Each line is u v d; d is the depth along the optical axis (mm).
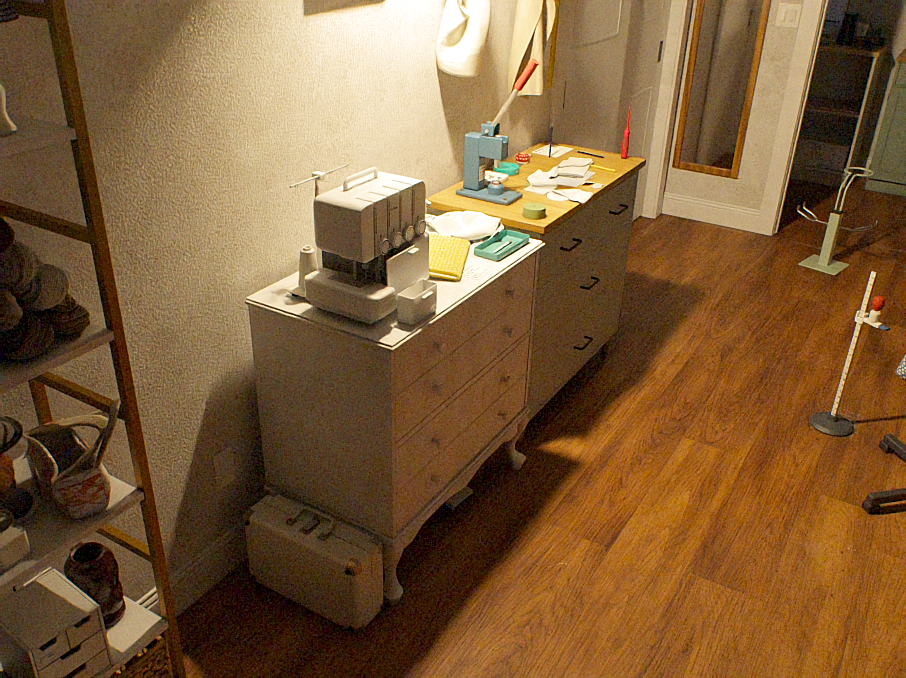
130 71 1722
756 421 3208
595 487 2830
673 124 5009
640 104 4628
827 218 5241
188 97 1867
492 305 2372
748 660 2208
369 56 2376
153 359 1987
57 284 1330
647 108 4746
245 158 2068
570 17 3379
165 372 2031
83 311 1391
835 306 4122
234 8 1911
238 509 2420
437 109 2754
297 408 2220
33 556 1429
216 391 2205
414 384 2103
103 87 1679
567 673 2157
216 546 2367
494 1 2879
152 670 1758
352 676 2133
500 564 2498
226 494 2355
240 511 2430
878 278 4437
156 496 2119
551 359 3016
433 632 2265
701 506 2756
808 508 2760
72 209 1693
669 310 4038
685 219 5162
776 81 4620
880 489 2858
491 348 2445
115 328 1425
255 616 2299
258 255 2203
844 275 4461
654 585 2438
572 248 2797
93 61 1645
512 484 2833
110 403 1539
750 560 2539
